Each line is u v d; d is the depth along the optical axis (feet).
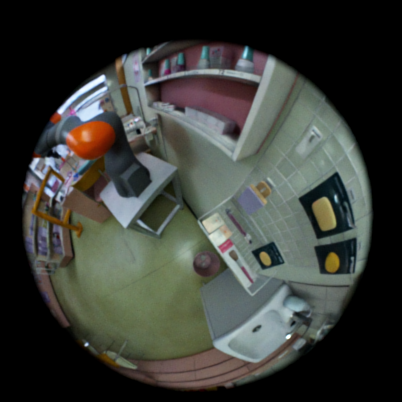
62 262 1.678
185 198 3.568
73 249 2.697
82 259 2.684
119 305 2.357
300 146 0.265
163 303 2.710
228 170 1.020
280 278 1.019
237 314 0.955
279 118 0.277
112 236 3.312
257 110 0.216
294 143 0.295
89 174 1.338
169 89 0.619
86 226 3.260
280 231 0.784
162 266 3.178
